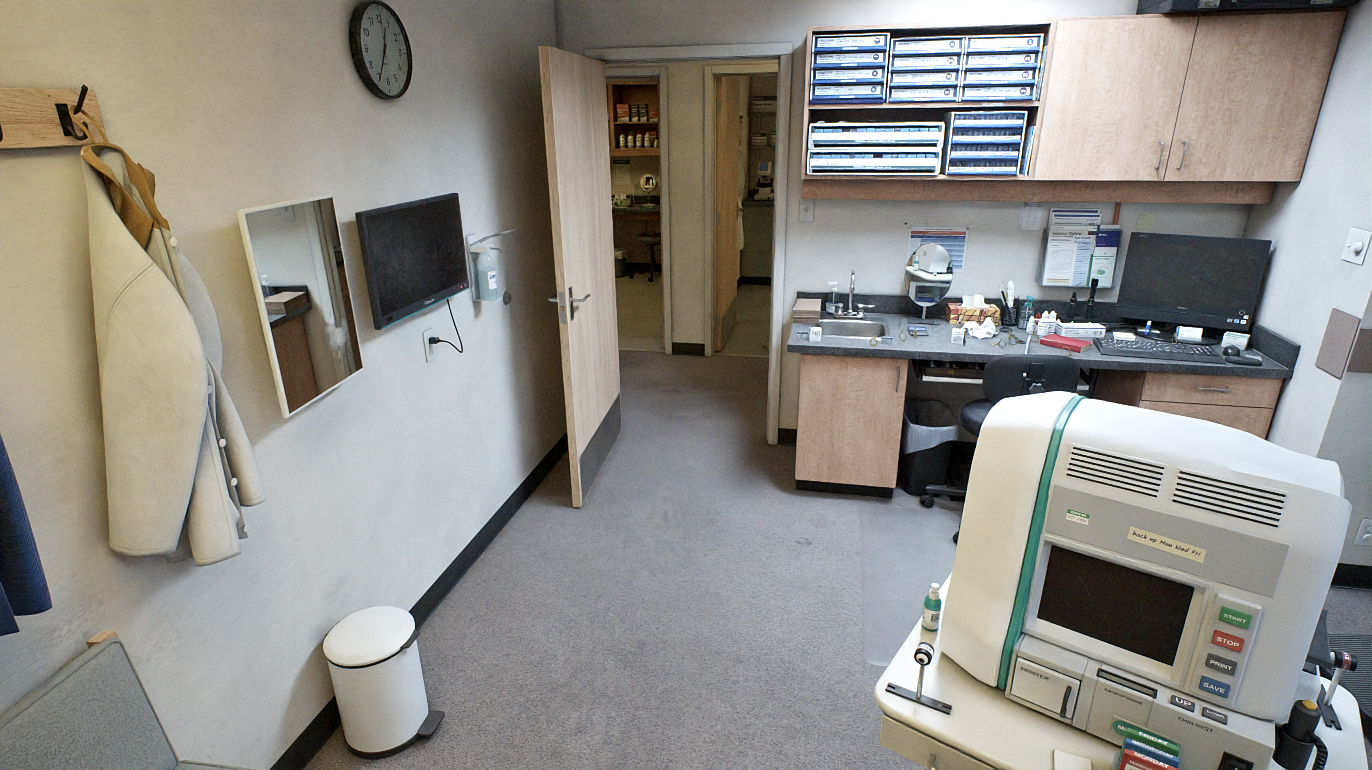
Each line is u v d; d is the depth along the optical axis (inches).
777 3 132.57
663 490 143.67
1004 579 54.11
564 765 83.05
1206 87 112.73
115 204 53.44
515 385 133.60
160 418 56.76
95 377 57.13
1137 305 130.92
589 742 86.06
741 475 149.25
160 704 64.68
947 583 69.37
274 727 78.68
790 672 96.46
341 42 82.30
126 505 56.86
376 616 84.69
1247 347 124.06
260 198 72.23
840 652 99.93
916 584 113.93
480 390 120.31
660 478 148.43
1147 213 131.92
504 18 120.44
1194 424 51.60
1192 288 126.01
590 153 134.36
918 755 54.80
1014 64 117.16
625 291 306.83
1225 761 46.62
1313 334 109.19
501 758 84.06
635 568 119.03
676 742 85.92
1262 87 111.25
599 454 149.55
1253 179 115.68
